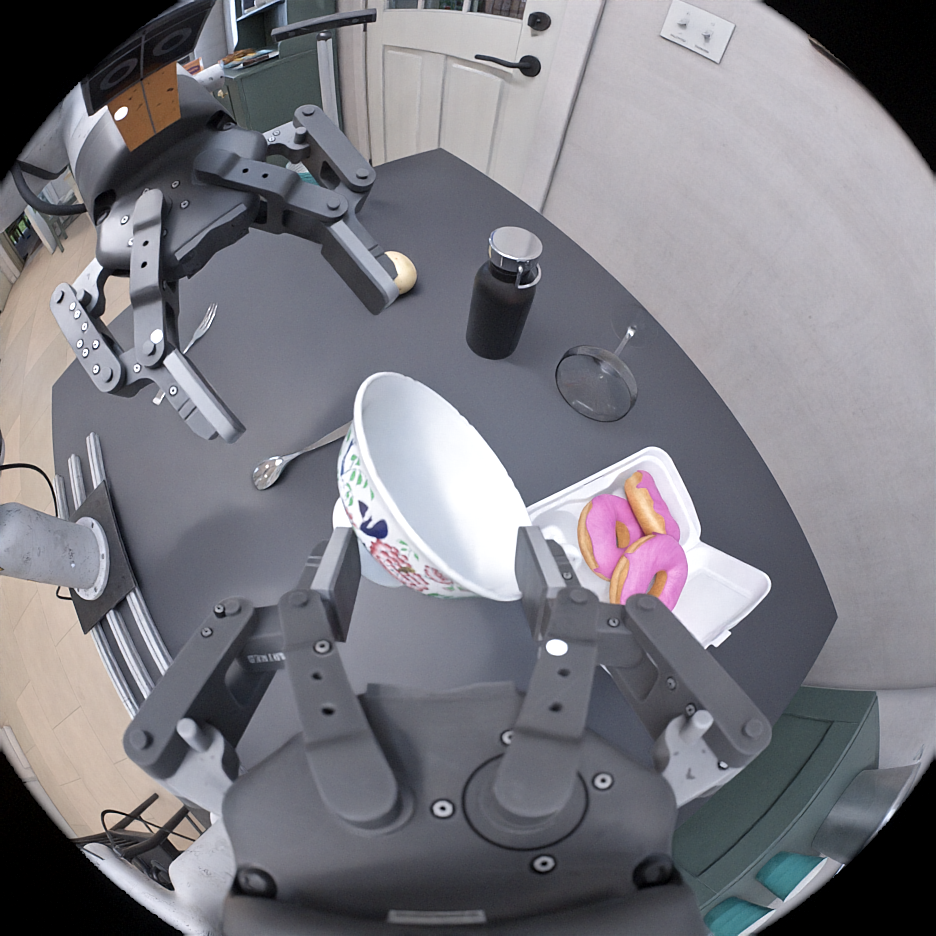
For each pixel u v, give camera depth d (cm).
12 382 106.9
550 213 79.9
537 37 39.3
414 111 85.8
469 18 41.9
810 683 74.2
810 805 19.9
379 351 51.0
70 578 27.8
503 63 46.2
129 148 5.1
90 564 32.1
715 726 5.4
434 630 41.4
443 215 60.9
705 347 68.0
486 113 68.9
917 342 22.7
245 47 84.7
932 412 23.8
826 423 48.9
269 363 49.1
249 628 8.1
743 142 31.3
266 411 47.0
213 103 6.9
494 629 42.1
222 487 43.5
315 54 72.5
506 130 69.2
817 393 48.2
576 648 7.4
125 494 41.1
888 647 40.9
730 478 50.8
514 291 39.7
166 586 38.5
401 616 41.6
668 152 44.6
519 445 48.9
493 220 61.6
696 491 49.6
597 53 35.4
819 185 25.1
